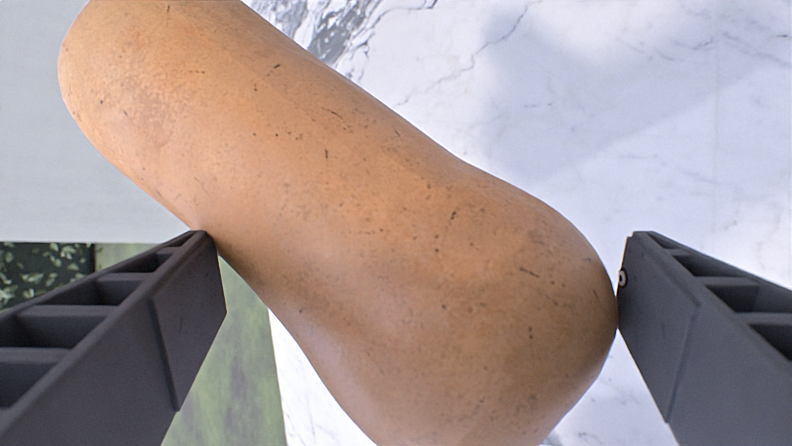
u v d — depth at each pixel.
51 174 1.560
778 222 0.308
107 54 0.105
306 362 0.701
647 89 0.369
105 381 0.071
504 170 0.462
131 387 0.078
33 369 0.067
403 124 0.108
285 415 0.738
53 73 1.160
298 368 0.716
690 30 0.349
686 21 0.351
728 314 0.072
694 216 0.343
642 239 0.098
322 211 0.093
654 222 0.362
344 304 0.090
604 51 0.395
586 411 0.395
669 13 0.360
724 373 0.071
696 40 0.346
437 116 0.529
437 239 0.088
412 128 0.109
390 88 0.588
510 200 0.096
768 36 0.316
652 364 0.091
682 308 0.081
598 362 0.089
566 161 0.416
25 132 1.342
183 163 0.102
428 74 0.542
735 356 0.069
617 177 0.383
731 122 0.329
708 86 0.340
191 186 0.103
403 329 0.085
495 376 0.082
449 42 0.520
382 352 0.086
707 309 0.076
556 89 0.425
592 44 0.403
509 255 0.086
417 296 0.085
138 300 0.080
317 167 0.096
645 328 0.094
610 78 0.391
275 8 0.811
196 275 0.098
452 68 0.516
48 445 0.060
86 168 1.566
